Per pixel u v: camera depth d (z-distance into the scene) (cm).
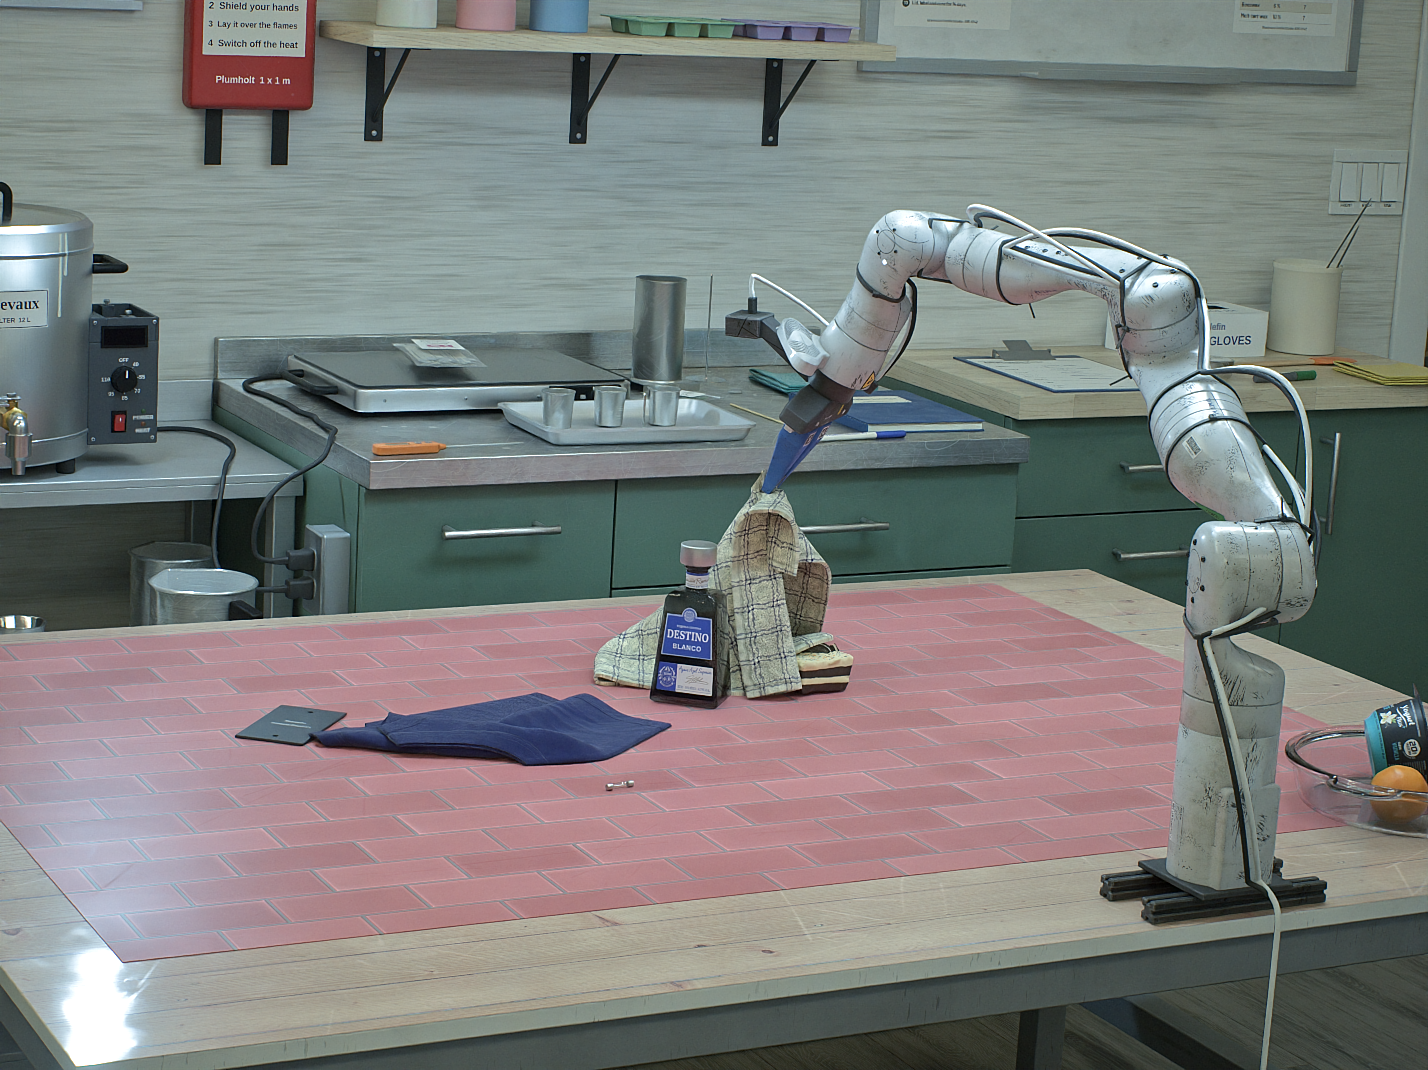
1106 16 500.5
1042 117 500.9
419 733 314.9
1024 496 465.3
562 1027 249.1
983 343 504.9
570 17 442.4
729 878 281.4
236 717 324.3
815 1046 444.8
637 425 425.1
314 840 285.2
